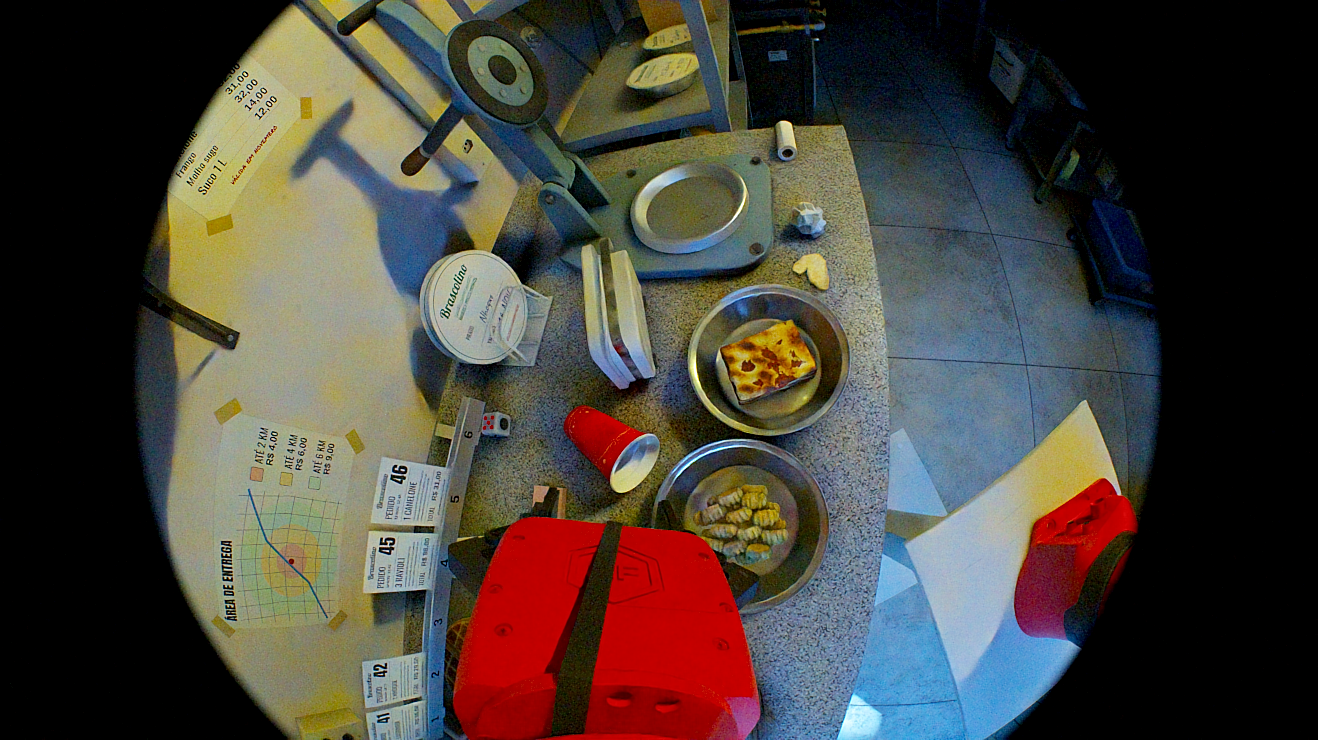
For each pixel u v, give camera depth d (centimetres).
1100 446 21.6
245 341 26.1
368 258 41.9
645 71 64.0
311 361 35.1
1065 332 87.0
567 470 46.2
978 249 112.3
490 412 54.2
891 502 99.4
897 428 107.3
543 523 15.1
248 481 25.7
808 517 33.0
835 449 35.8
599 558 12.2
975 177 120.6
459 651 38.1
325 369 37.1
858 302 40.0
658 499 36.9
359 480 41.7
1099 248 70.5
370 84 34.1
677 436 42.7
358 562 39.6
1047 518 22.6
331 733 21.8
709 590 11.8
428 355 54.0
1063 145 69.0
